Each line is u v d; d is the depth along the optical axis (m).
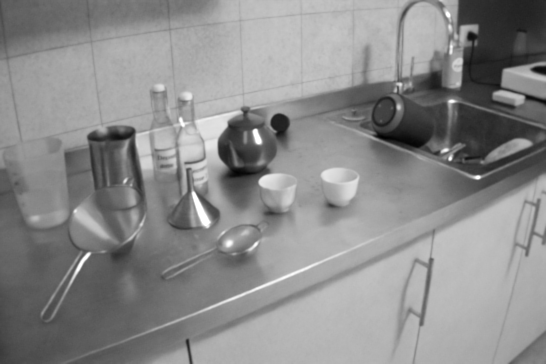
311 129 1.426
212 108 1.364
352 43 1.565
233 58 1.348
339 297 0.921
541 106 1.634
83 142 1.189
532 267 1.431
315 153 1.261
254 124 1.113
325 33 1.493
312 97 1.521
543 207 1.331
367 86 1.635
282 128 1.375
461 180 1.099
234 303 0.750
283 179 1.012
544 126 1.430
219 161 1.229
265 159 1.127
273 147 1.138
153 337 0.685
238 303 0.755
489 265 1.240
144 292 0.759
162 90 1.055
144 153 1.272
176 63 1.260
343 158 1.228
